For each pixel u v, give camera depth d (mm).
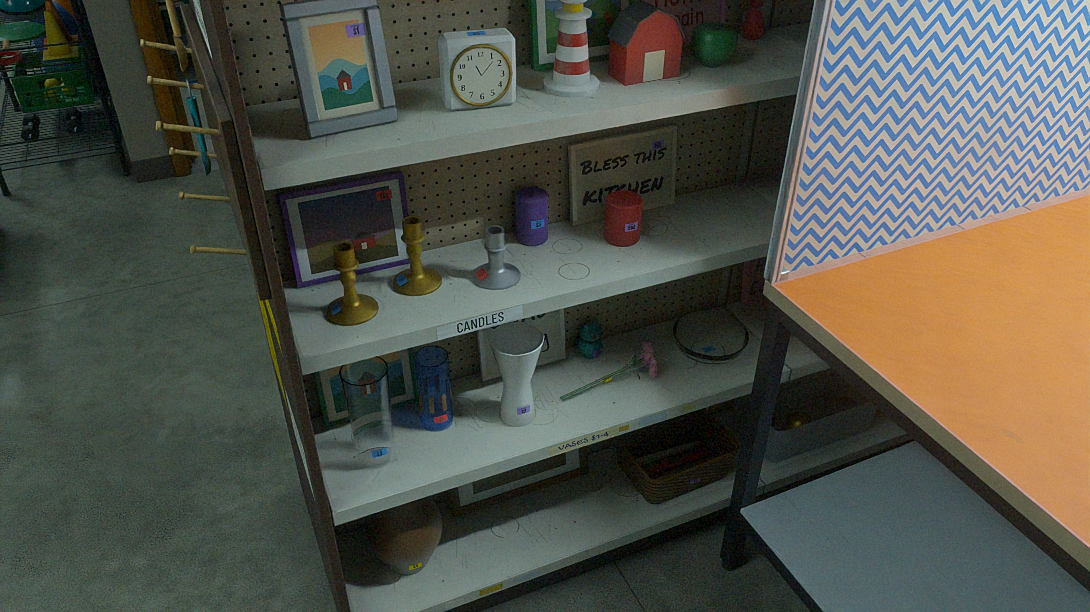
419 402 1718
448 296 1542
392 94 1308
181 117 3736
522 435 1738
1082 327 1501
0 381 2622
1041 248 1715
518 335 1724
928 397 1348
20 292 3010
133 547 2119
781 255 1576
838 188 1572
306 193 1485
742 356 1952
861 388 1460
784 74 1512
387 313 1499
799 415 2228
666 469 2147
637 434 2181
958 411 1322
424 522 1810
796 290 1587
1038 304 1557
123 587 2024
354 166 1249
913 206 1696
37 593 2009
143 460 2358
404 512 1779
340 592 1688
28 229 3361
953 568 1807
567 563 1960
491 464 1673
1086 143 1835
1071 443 1267
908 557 1829
